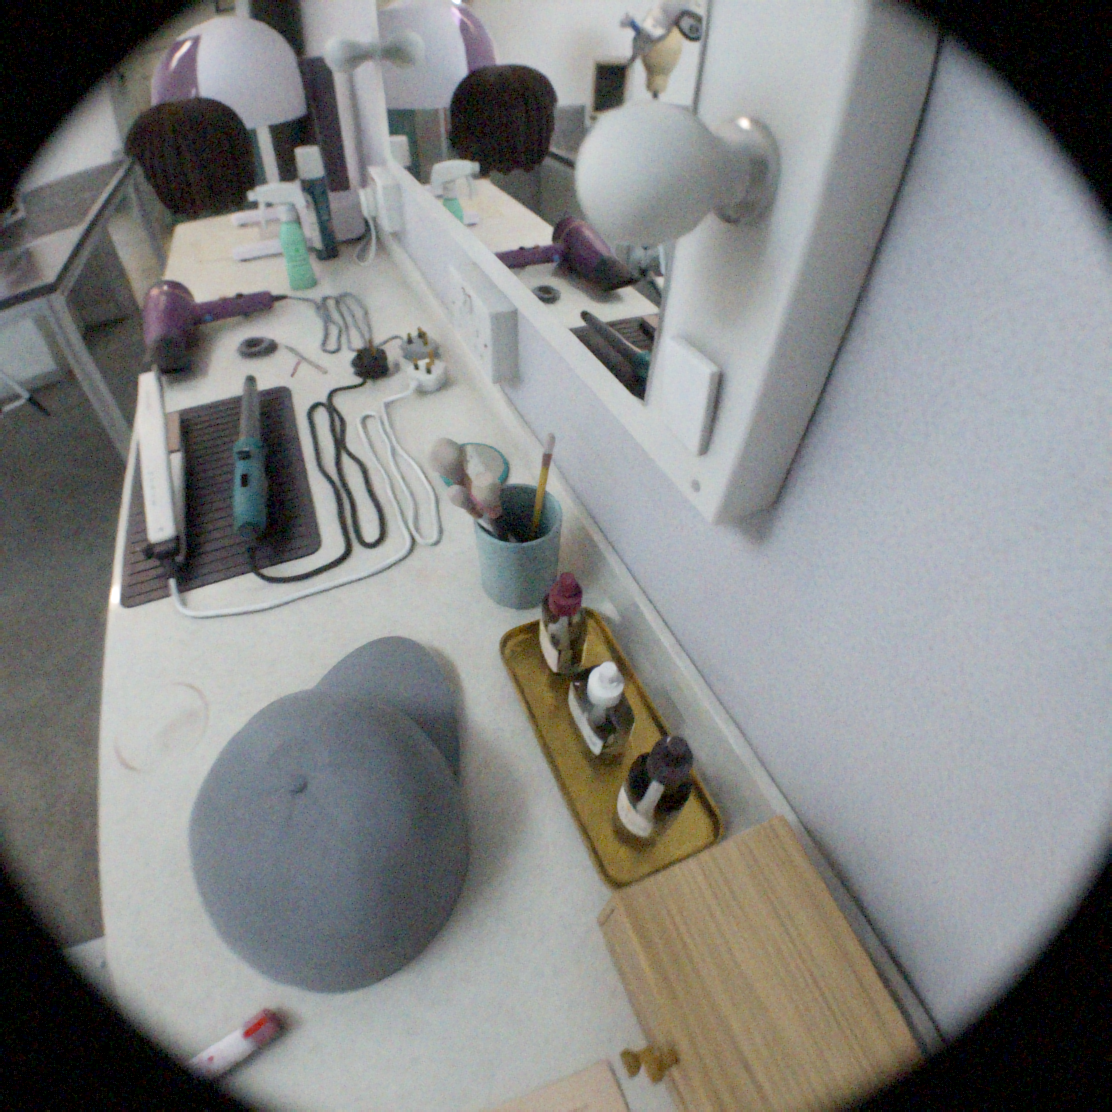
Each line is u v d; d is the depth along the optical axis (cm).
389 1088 28.7
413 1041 30.7
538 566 49.1
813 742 33.1
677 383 26.9
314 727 32.8
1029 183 14.5
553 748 44.0
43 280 90.0
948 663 22.9
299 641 50.2
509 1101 28.5
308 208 104.6
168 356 76.6
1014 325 16.7
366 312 94.6
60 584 145.4
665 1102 28.6
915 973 28.5
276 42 92.7
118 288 249.5
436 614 52.8
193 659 48.4
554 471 60.0
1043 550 17.9
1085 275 14.0
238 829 30.5
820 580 29.1
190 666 47.9
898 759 26.9
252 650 49.3
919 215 18.5
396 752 33.9
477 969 33.7
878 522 24.6
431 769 35.6
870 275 21.2
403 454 68.2
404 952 32.4
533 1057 30.4
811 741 33.3
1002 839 21.8
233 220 127.2
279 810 31.1
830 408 25.3
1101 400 14.8
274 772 31.7
